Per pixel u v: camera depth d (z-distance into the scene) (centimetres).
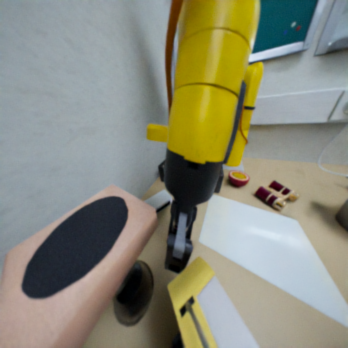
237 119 8.0
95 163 18.4
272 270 14.5
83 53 14.7
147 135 13.2
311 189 27.8
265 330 10.5
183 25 6.5
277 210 23.4
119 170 23.9
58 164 13.5
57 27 11.9
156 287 14.5
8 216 10.0
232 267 15.6
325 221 19.7
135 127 27.5
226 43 5.6
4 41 8.8
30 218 11.5
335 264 14.1
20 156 10.4
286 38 30.7
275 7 29.2
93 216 7.5
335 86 30.9
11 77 9.4
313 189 27.8
